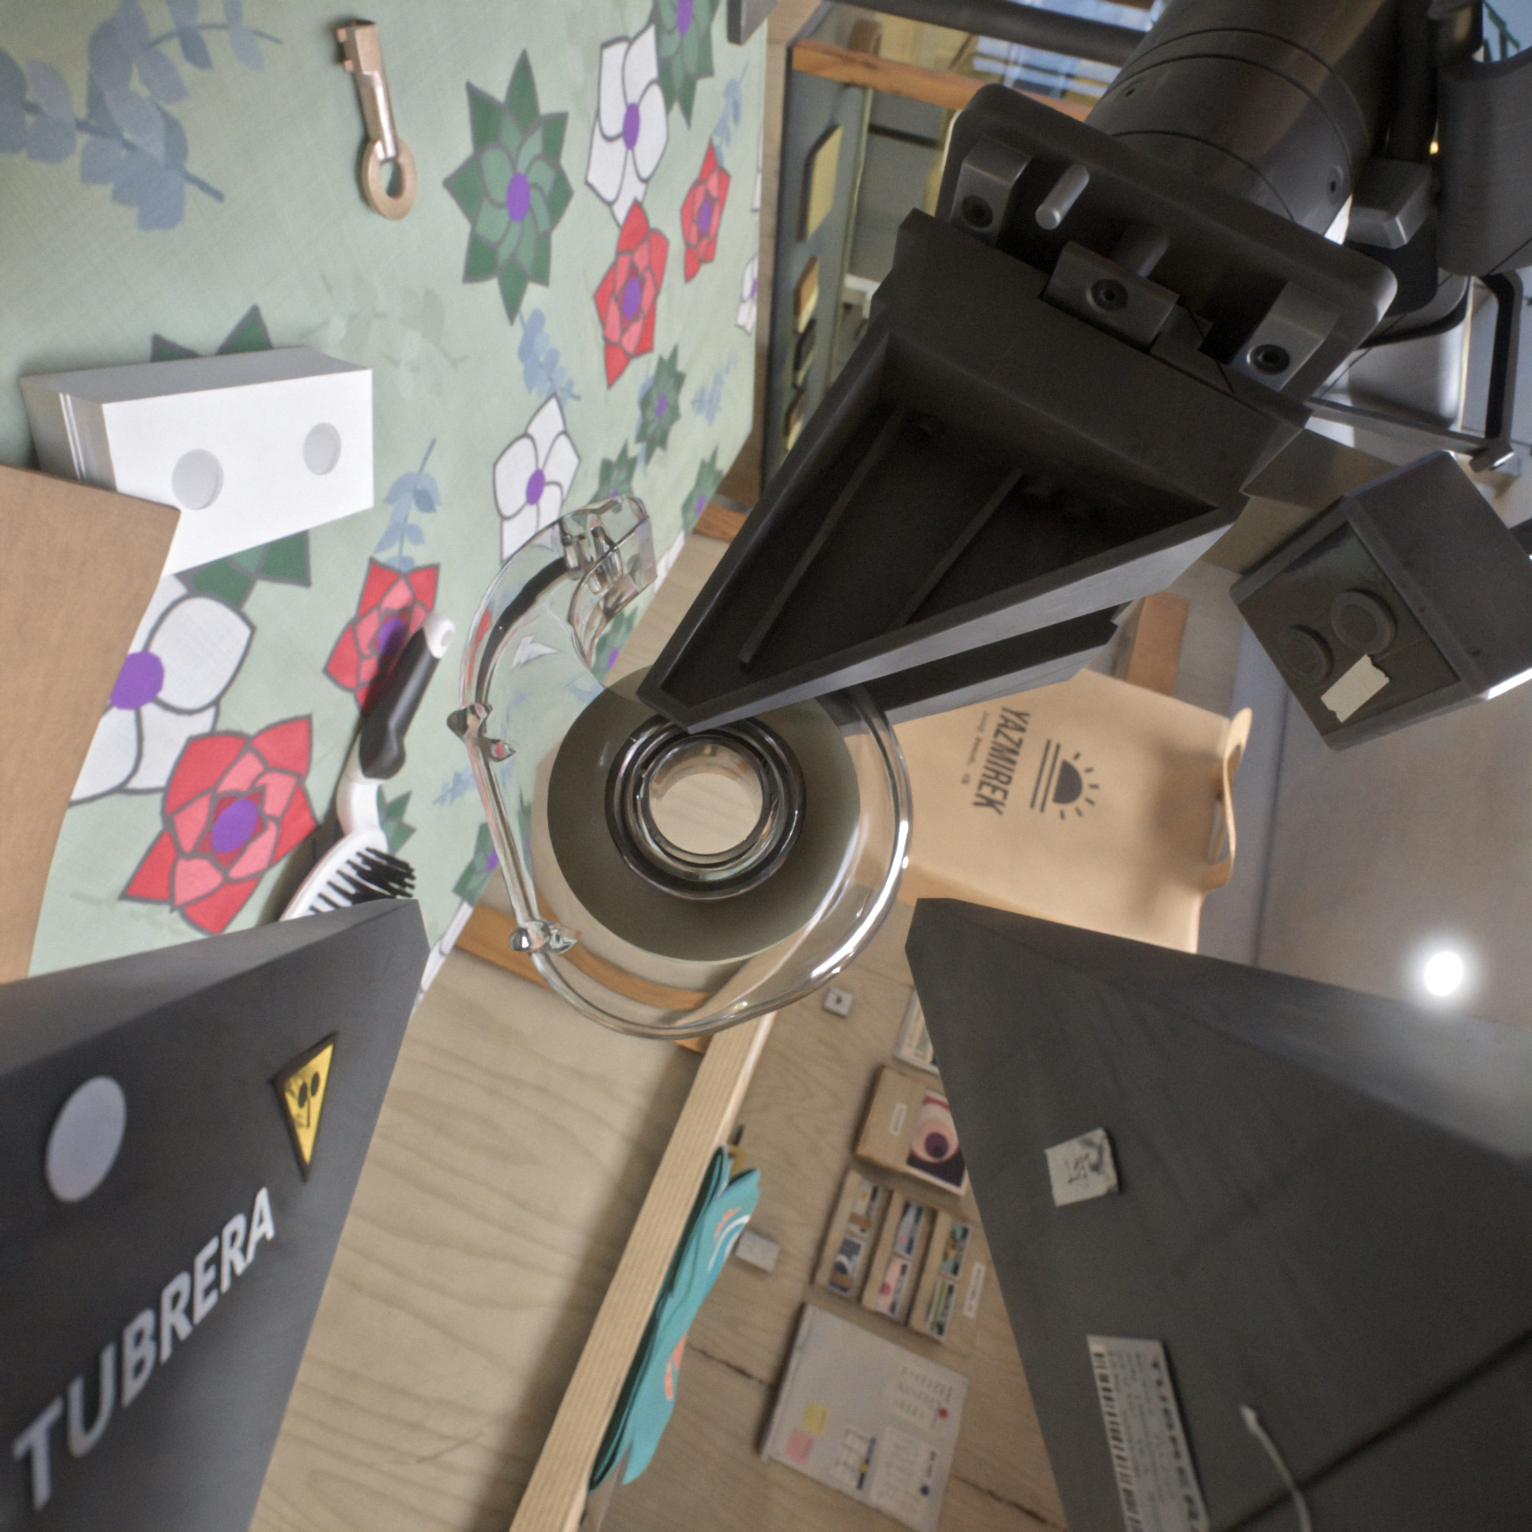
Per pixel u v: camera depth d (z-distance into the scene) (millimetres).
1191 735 986
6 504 207
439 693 475
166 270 246
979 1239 2549
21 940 272
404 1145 728
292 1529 606
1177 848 909
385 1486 620
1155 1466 61
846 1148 2663
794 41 1183
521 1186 717
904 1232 2540
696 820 883
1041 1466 2303
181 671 301
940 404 146
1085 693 1006
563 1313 675
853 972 2928
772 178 1327
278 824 382
